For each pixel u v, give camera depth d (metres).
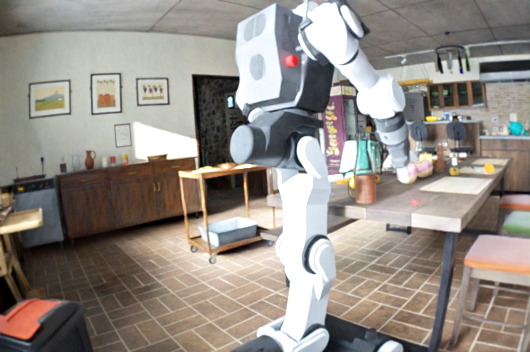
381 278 2.097
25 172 3.163
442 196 1.137
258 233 3.094
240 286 2.219
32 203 2.903
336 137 6.483
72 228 3.218
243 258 2.787
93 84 3.705
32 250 3.060
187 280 2.360
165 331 1.627
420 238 2.776
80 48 3.516
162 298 2.051
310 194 1.002
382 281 2.048
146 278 2.402
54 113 3.378
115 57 3.878
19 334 0.697
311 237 1.032
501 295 1.473
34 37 3.034
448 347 1.185
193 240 2.995
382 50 6.121
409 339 1.338
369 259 2.474
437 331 1.069
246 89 1.000
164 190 4.022
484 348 1.078
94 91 3.726
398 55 6.468
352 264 2.421
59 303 0.960
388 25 4.498
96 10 2.994
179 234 3.679
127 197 3.688
